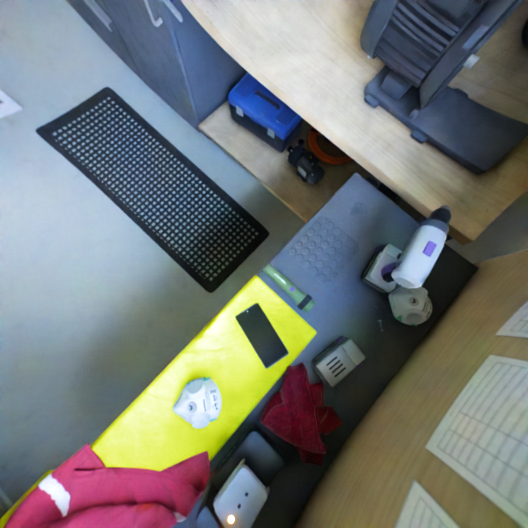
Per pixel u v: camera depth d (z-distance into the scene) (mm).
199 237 1723
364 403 704
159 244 1699
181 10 1198
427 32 752
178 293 1641
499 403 462
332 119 888
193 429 675
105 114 1884
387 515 482
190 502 633
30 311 1590
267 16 958
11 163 1775
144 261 1676
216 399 658
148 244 1700
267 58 928
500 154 849
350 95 910
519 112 902
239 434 677
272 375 709
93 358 1545
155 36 1317
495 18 697
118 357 1550
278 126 1481
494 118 873
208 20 947
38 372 1525
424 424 530
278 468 614
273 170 1623
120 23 1499
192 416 636
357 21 964
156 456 661
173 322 1603
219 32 941
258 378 706
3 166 1768
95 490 643
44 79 1903
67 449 1457
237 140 1657
